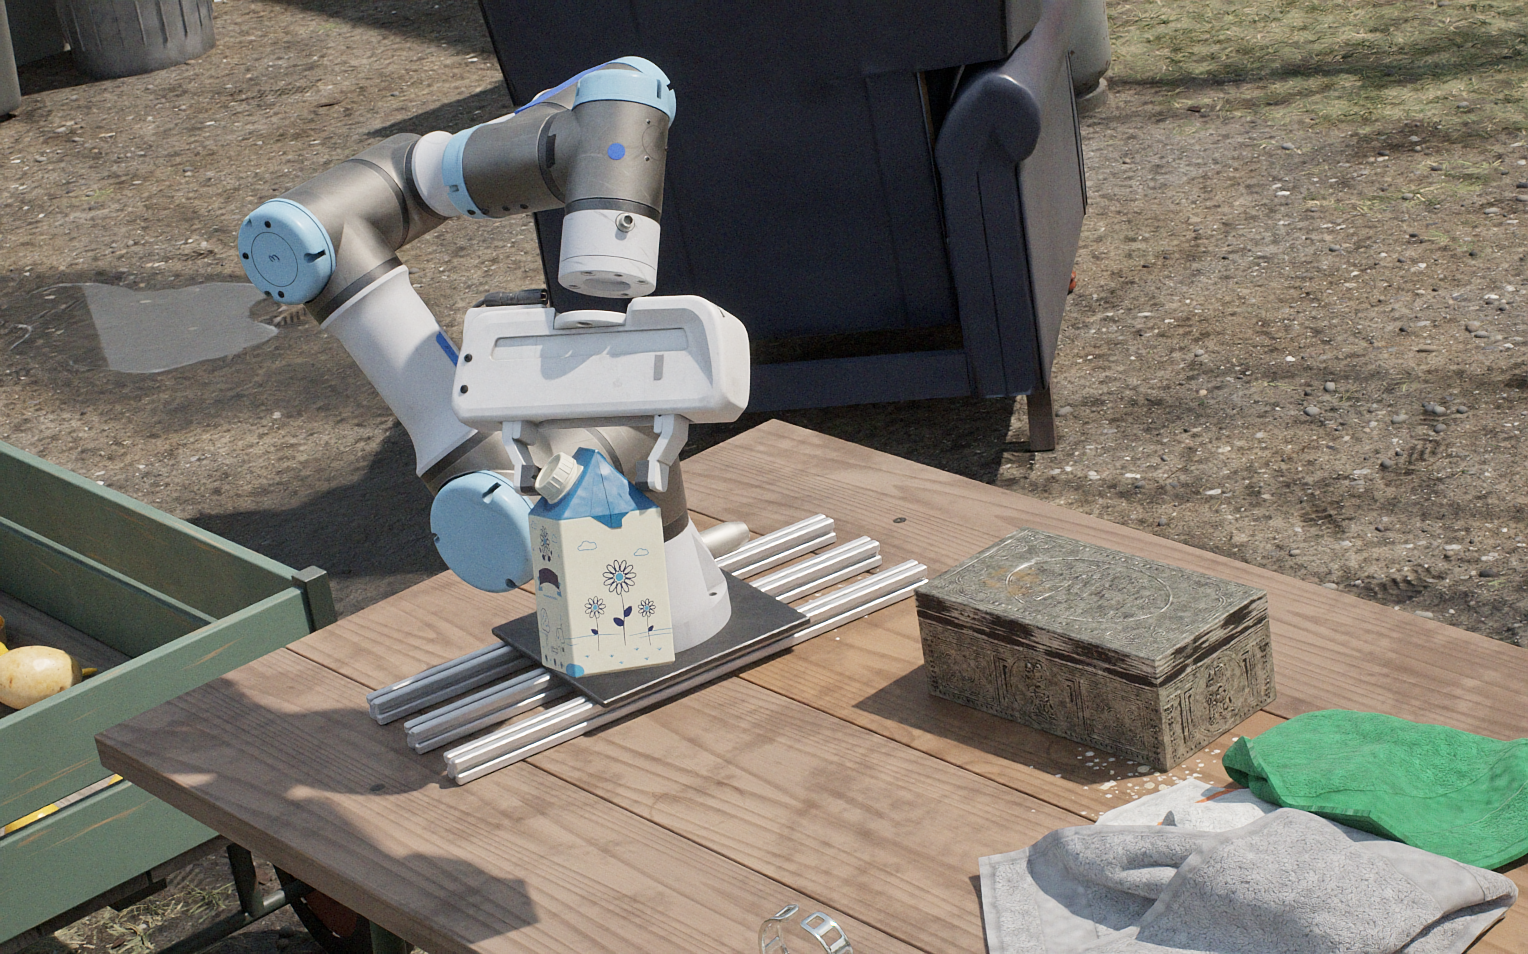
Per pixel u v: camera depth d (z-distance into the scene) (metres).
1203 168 5.624
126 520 3.463
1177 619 2.128
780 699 2.295
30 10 7.679
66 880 3.061
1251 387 4.663
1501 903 1.882
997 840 2.063
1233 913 1.877
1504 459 4.297
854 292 4.488
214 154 6.687
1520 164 5.391
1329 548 4.124
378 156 2.264
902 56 4.266
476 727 2.317
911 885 2.026
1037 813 2.087
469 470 2.193
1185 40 6.360
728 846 2.108
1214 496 4.328
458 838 2.175
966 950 1.945
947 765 2.166
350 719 2.371
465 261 5.766
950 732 2.209
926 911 1.994
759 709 2.286
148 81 7.351
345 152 6.550
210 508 4.840
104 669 3.585
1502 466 4.277
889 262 4.451
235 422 5.171
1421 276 4.976
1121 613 2.148
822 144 4.359
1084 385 4.768
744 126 4.360
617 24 4.296
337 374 5.310
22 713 2.998
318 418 5.130
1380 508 4.213
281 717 2.392
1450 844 1.951
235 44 7.556
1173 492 4.360
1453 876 1.864
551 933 2.039
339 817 2.229
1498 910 1.879
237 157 6.638
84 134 6.998
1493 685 2.155
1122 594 2.175
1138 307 5.037
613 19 4.293
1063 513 2.521
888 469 2.656
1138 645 2.100
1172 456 4.474
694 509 2.640
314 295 2.200
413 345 2.204
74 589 3.654
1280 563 4.105
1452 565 4.025
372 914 2.137
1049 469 4.497
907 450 4.639
